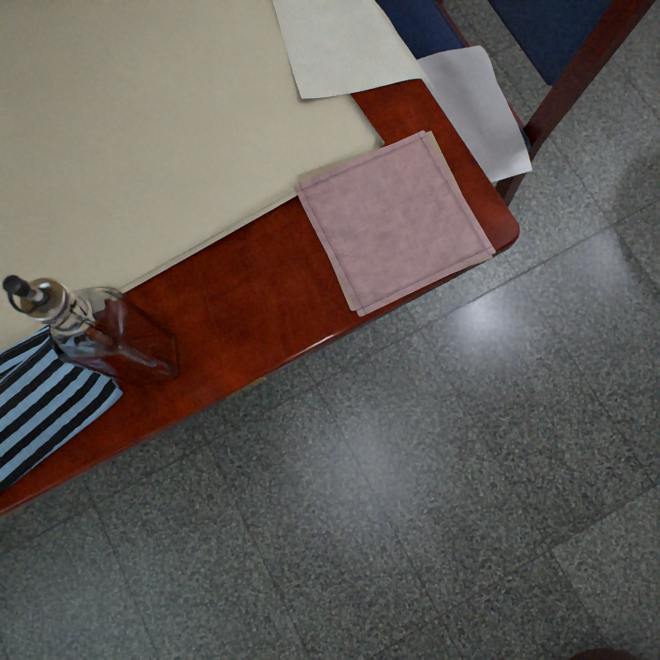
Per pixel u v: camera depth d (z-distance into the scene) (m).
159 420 0.663
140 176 0.731
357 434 1.392
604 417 1.399
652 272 1.487
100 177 0.731
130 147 0.741
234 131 0.745
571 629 1.287
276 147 0.737
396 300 0.696
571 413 1.402
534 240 1.510
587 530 1.337
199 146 0.740
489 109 1.057
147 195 0.723
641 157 1.567
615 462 1.373
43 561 1.327
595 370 1.427
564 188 1.546
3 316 0.686
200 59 0.772
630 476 1.365
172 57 0.773
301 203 0.727
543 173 1.557
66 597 1.308
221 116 0.751
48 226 0.714
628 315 1.460
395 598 1.304
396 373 1.428
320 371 1.430
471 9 1.685
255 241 0.715
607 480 1.363
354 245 0.711
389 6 1.116
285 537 1.336
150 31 0.784
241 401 1.413
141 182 0.728
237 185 0.725
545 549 1.327
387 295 0.695
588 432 1.391
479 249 0.709
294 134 0.742
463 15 1.680
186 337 0.686
